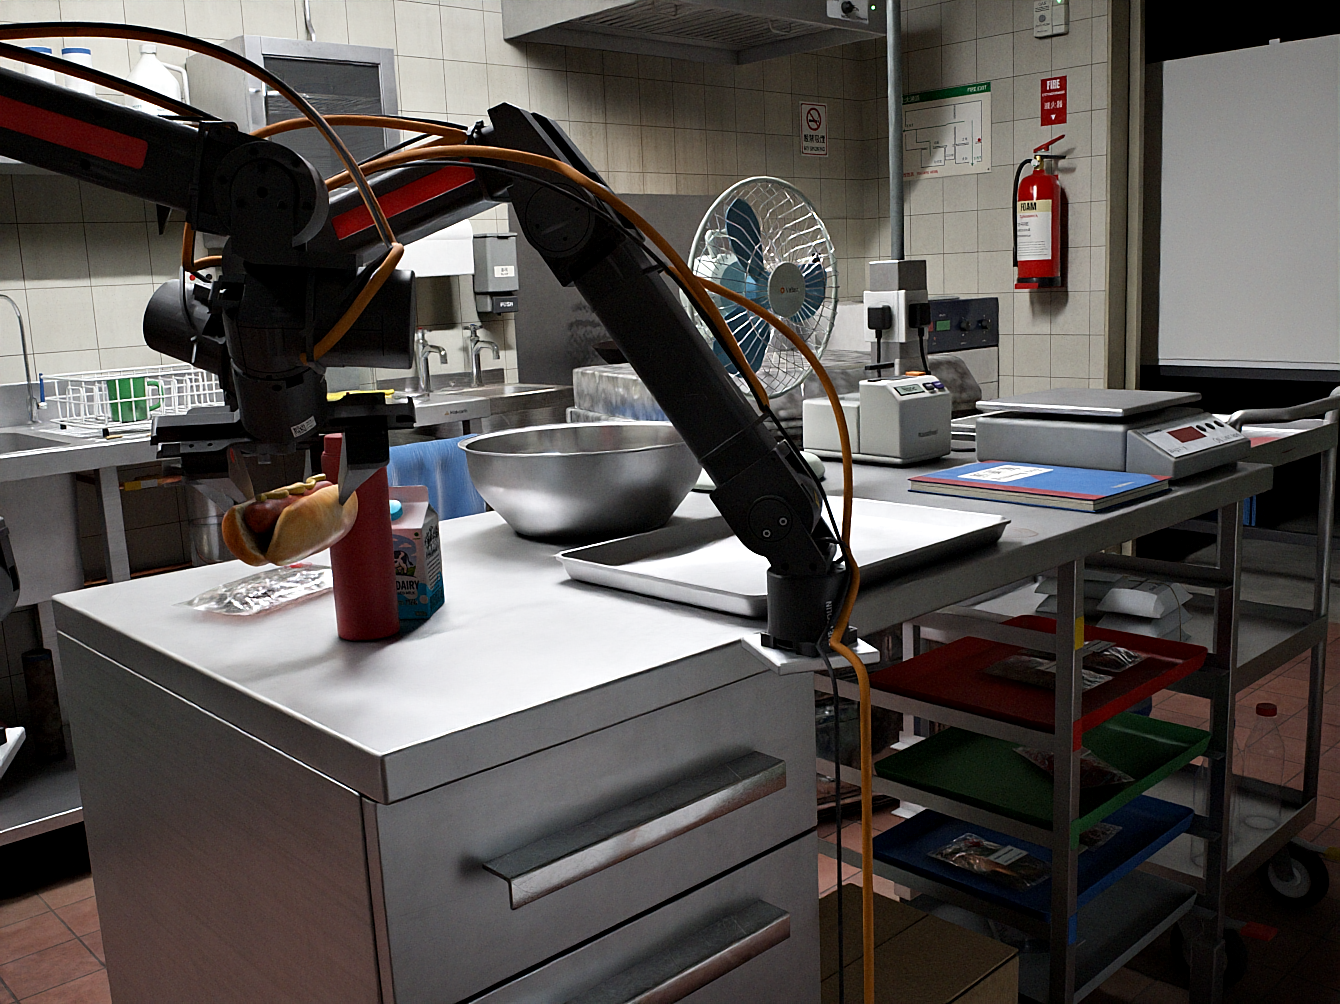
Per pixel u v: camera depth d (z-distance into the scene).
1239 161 4.195
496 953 0.890
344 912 0.864
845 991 1.421
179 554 3.231
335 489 0.923
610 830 0.918
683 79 4.253
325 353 0.756
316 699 0.901
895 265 2.020
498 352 3.642
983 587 1.243
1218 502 1.606
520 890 0.855
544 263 3.928
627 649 0.991
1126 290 4.371
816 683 1.796
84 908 2.441
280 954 0.963
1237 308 4.280
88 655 1.199
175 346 0.997
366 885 0.832
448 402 2.989
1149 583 2.096
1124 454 1.624
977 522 1.341
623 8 3.645
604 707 0.913
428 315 3.668
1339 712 3.183
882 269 2.040
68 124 0.714
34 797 2.571
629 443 1.614
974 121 4.550
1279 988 1.993
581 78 3.957
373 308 0.751
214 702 0.978
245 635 1.080
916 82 4.708
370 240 0.943
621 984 0.961
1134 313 4.363
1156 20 6.458
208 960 1.087
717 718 1.023
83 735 1.254
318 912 0.896
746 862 1.073
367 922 0.840
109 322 3.050
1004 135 4.476
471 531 1.498
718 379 0.907
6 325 2.889
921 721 2.310
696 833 1.020
